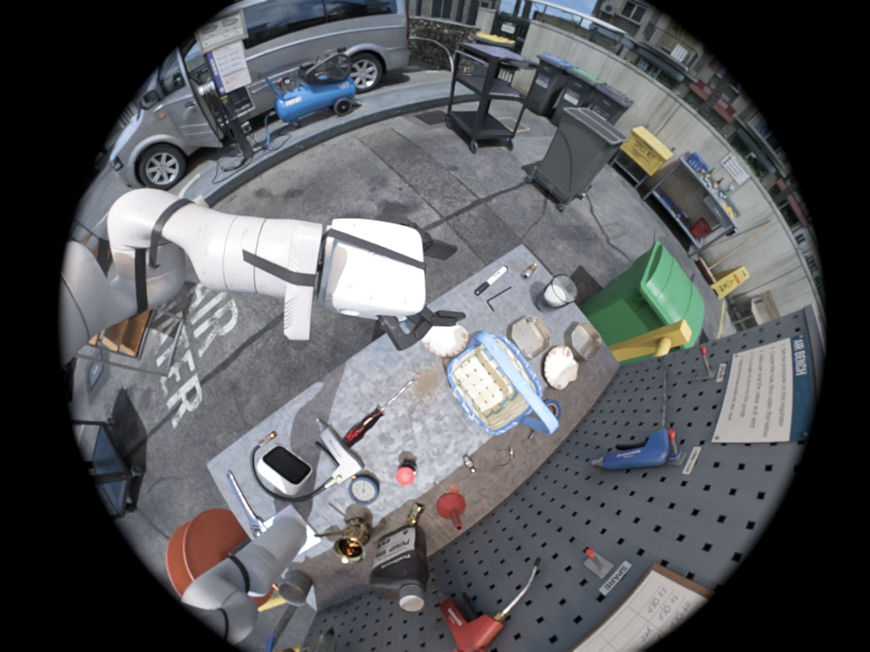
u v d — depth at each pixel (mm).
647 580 106
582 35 2167
